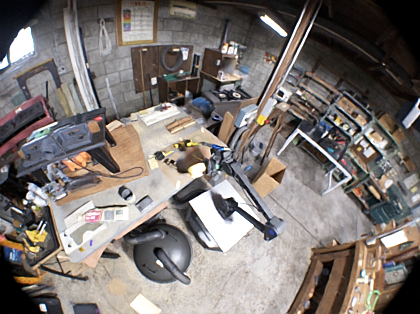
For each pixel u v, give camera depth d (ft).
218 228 2.986
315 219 6.352
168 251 2.804
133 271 3.514
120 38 4.079
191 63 8.167
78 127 1.654
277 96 9.752
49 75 2.734
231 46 7.384
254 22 8.136
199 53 7.938
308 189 7.712
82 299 2.146
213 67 8.353
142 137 3.664
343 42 2.377
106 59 4.344
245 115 3.389
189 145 3.749
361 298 1.433
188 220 4.686
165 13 4.462
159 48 5.810
